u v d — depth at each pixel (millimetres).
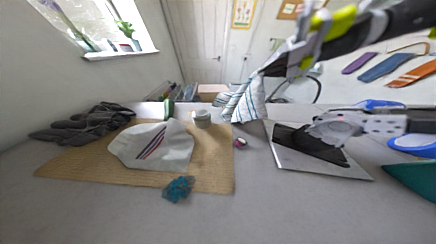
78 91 404
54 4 370
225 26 1246
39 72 313
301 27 129
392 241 159
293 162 254
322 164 253
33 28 303
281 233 161
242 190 208
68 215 169
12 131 270
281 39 1341
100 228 158
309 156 271
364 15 118
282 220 173
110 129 305
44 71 322
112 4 693
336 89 1326
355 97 1151
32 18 301
